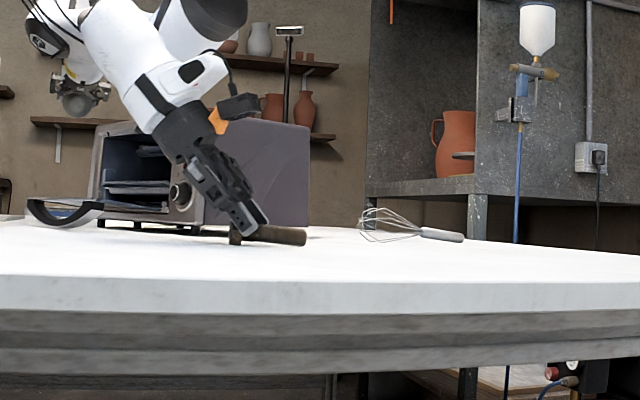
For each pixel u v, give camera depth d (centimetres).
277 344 46.8
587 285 51.9
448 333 49.6
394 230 385.4
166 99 81.4
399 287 47.2
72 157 338.1
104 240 81.8
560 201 209.3
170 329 43.8
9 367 40.8
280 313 44.8
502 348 50.9
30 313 41.2
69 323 41.9
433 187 208.3
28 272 40.3
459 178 191.9
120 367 42.9
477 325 50.2
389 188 243.5
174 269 47.8
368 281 46.6
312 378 231.3
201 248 75.0
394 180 271.6
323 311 45.7
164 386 217.0
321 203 373.8
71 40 126.4
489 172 183.9
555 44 189.2
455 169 253.3
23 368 41.1
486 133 183.5
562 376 166.5
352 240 118.9
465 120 255.1
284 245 90.4
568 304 51.4
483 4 182.7
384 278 48.2
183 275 43.8
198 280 43.3
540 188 188.4
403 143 272.4
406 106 272.4
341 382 315.5
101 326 42.5
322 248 86.8
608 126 194.6
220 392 287.0
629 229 223.8
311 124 354.3
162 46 84.7
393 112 271.0
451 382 211.5
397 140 271.6
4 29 326.7
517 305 50.0
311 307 45.4
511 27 185.2
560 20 189.6
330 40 373.4
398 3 270.8
